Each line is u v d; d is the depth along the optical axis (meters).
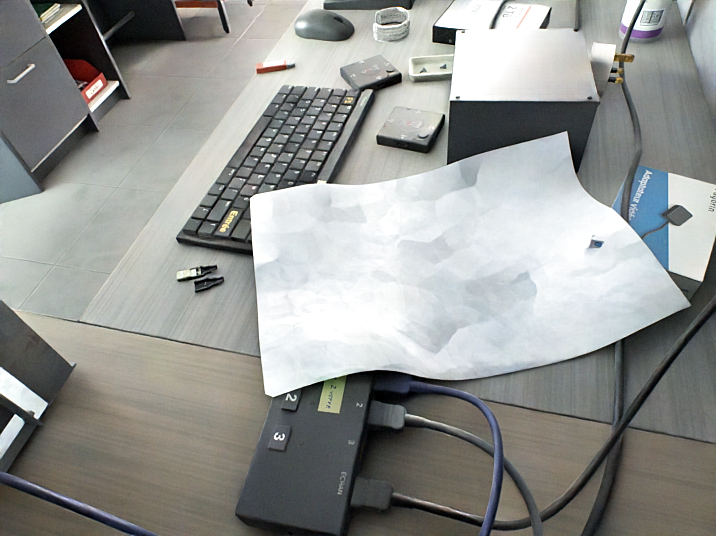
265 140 0.605
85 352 0.455
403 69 0.711
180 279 0.495
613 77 0.603
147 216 2.030
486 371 0.400
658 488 0.335
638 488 0.336
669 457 0.347
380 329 0.411
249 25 3.069
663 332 0.408
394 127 0.600
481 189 0.536
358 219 0.524
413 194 0.542
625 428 0.342
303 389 0.376
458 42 0.570
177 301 0.482
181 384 0.424
